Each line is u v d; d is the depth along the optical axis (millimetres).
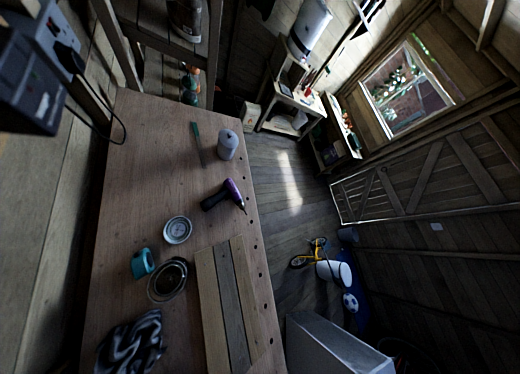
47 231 296
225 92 1935
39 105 176
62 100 208
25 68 165
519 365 1234
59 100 203
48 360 282
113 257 372
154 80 852
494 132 1256
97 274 348
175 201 499
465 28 1357
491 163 1297
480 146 1342
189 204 521
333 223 2519
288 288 1566
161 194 482
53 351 293
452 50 1453
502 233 1269
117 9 464
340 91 2490
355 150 2144
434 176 1611
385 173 2011
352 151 2042
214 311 426
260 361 478
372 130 2142
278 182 2069
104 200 399
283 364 515
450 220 1527
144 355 343
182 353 383
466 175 1421
